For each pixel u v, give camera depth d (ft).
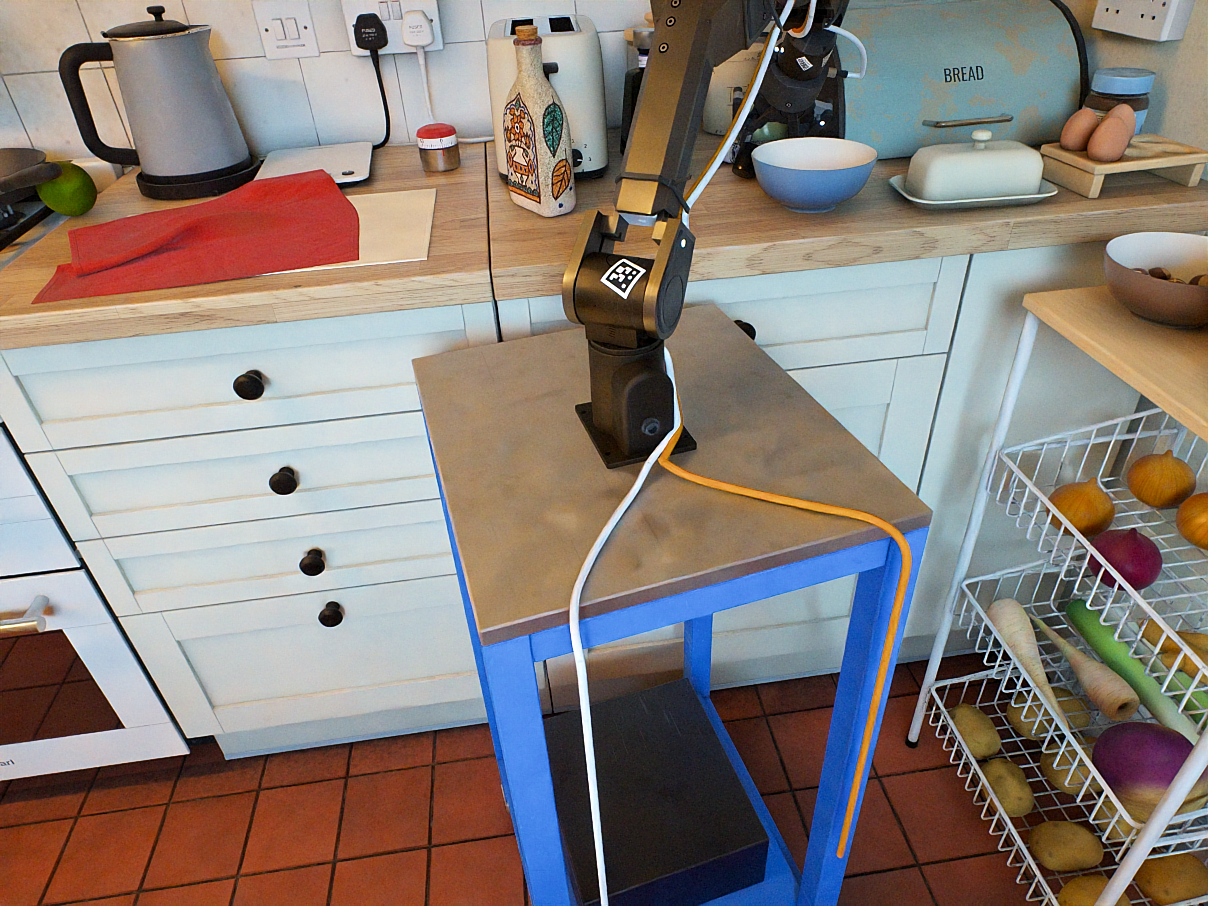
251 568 3.716
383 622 4.026
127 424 3.185
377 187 3.890
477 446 2.262
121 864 4.244
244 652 4.015
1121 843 4.087
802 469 2.102
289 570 3.754
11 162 4.101
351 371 3.214
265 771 4.665
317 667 4.145
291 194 3.767
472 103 4.474
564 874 2.333
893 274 3.266
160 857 4.265
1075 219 3.162
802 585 1.949
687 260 2.071
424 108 4.456
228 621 3.849
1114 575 2.747
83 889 4.143
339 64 4.276
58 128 4.268
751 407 2.363
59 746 4.164
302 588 3.794
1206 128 3.394
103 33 3.576
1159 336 2.707
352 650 4.109
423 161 4.051
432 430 2.342
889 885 3.970
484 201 3.632
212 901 4.061
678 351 2.671
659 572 1.810
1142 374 2.511
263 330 3.039
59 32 4.027
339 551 3.729
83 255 3.259
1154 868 3.510
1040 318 2.955
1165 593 3.926
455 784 4.537
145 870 4.218
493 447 2.254
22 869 4.246
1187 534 3.126
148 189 3.873
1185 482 3.254
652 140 2.026
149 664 3.938
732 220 3.270
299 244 3.246
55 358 2.992
